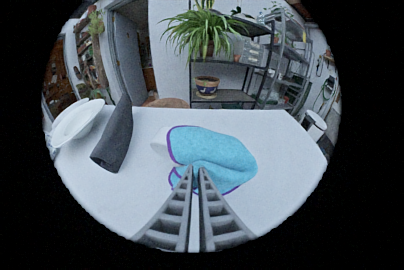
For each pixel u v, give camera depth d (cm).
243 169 7.4
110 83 99.0
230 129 20.7
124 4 44.3
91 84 87.3
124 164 11.4
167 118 25.1
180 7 53.4
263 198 5.4
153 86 250.6
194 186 5.4
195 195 8.4
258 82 99.9
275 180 7.2
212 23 39.0
